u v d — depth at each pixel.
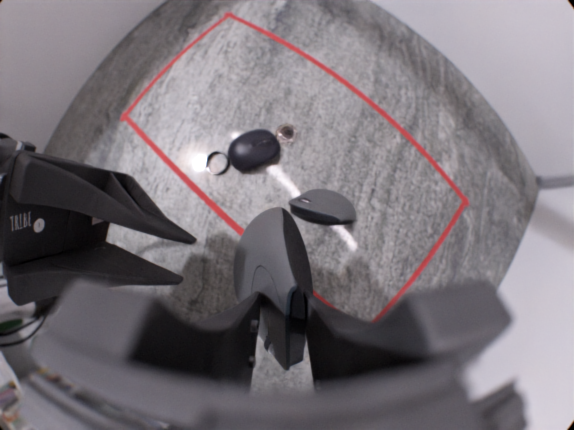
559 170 0.288
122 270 0.121
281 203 0.393
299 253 0.160
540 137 0.299
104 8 0.278
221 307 0.393
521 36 0.176
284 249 0.131
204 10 0.399
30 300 0.063
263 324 0.137
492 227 0.385
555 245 0.264
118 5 0.303
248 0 0.397
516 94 0.292
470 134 0.388
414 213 0.389
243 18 0.397
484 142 0.387
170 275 0.149
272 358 0.391
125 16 0.349
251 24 0.396
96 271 0.103
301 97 0.393
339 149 0.392
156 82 0.398
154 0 0.374
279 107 0.394
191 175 0.395
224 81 0.396
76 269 0.093
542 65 0.177
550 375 0.124
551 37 0.113
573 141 0.204
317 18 0.394
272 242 0.140
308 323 0.110
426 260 0.387
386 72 0.391
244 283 0.157
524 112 0.303
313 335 0.095
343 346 0.052
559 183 0.297
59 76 0.312
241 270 0.162
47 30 0.190
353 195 0.391
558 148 0.260
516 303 0.303
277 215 0.159
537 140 0.314
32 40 0.171
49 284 0.076
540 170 0.356
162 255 0.395
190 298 0.394
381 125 0.391
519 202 0.384
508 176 0.385
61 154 0.402
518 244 0.383
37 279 0.068
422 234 0.388
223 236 0.394
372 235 0.390
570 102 0.162
